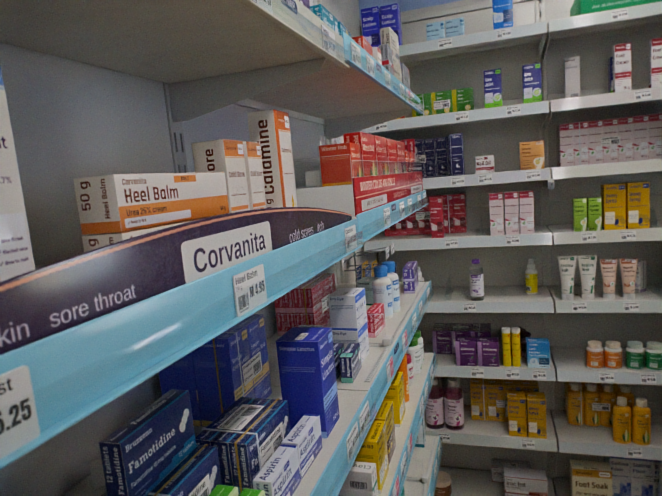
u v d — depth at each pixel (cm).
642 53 177.4
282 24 48.2
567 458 208.0
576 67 172.9
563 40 183.8
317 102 116.1
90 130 63.1
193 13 48.0
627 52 158.2
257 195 55.9
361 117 146.7
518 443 186.8
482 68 194.1
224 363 67.3
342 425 67.0
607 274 170.9
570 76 174.0
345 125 148.6
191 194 42.6
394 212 99.6
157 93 76.1
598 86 183.2
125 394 67.2
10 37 50.3
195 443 52.0
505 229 177.9
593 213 168.5
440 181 180.3
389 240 190.1
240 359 69.6
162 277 31.3
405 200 112.2
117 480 42.0
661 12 151.8
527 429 190.8
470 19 192.6
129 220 35.3
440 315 214.7
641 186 162.9
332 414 66.3
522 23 187.4
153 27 51.0
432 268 212.5
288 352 63.6
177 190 40.8
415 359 136.6
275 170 59.4
